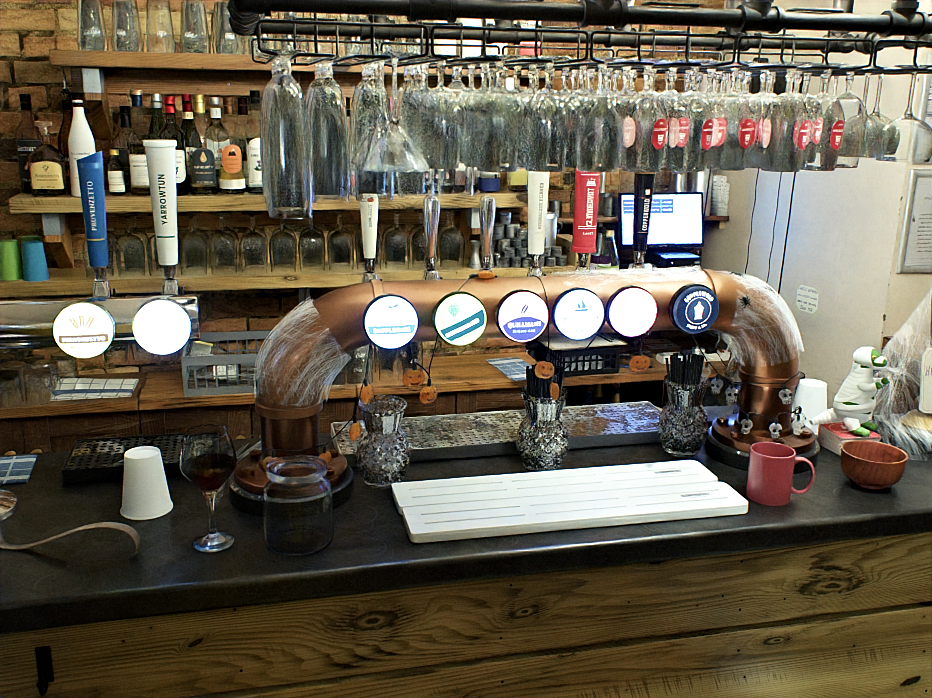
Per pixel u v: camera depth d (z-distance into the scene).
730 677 1.764
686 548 1.597
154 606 1.396
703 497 1.690
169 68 2.693
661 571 1.659
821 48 2.002
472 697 1.638
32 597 1.361
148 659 1.471
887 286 2.954
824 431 1.990
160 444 1.882
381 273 2.997
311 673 1.546
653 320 1.722
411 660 1.585
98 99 2.708
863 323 3.077
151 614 1.399
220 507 1.663
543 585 1.608
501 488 1.714
